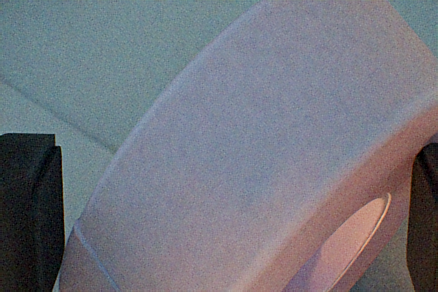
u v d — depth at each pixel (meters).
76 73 0.209
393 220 0.173
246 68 0.131
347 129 0.128
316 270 0.171
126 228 0.133
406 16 0.210
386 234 0.178
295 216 0.124
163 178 0.130
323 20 0.136
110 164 0.134
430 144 0.152
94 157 0.202
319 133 0.127
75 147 0.203
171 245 0.129
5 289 0.133
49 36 0.212
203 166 0.128
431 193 0.137
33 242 0.138
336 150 0.126
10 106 0.207
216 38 0.133
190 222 0.128
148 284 0.132
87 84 0.208
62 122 0.205
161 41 0.210
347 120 0.128
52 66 0.209
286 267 0.134
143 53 0.209
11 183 0.131
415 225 0.149
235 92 0.130
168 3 0.213
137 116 0.205
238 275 0.125
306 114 0.128
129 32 0.211
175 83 0.131
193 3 0.213
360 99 0.130
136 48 0.210
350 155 0.126
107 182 0.134
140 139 0.132
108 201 0.134
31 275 0.138
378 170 0.137
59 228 0.153
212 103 0.130
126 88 0.207
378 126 0.129
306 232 0.129
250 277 0.125
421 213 0.145
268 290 0.135
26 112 0.206
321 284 0.170
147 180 0.131
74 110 0.206
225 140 0.128
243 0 0.213
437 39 0.208
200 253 0.127
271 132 0.127
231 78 0.130
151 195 0.131
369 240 0.168
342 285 0.178
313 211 0.125
